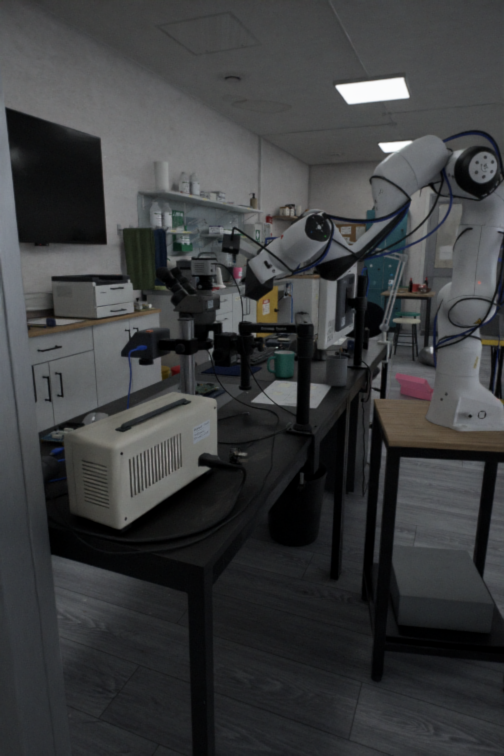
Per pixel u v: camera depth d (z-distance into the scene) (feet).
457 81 13.960
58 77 10.358
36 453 2.638
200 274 4.959
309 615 5.620
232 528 2.830
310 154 24.342
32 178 9.624
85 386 9.962
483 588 4.816
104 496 2.707
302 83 14.179
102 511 2.740
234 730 4.262
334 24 10.519
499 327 11.110
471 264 4.164
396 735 4.224
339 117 17.704
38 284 10.381
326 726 4.302
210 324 5.115
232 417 4.742
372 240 4.077
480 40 11.276
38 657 2.795
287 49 11.819
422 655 5.067
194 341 4.043
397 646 4.632
